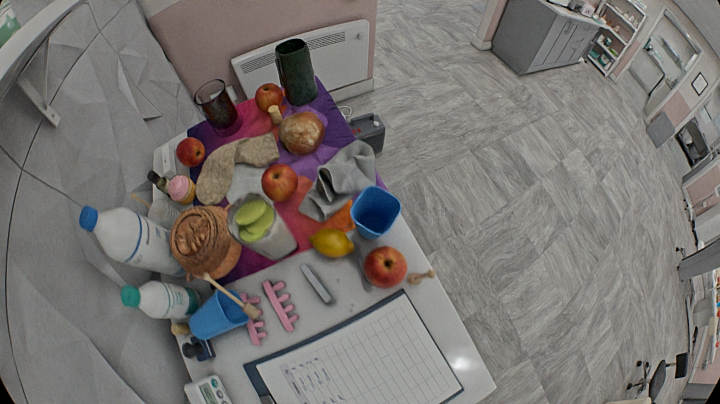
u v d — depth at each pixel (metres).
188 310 0.309
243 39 0.972
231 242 0.339
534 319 1.045
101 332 0.170
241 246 0.370
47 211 0.142
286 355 0.323
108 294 0.230
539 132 1.652
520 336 1.010
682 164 1.760
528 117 1.721
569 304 1.058
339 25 1.118
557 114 1.780
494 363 0.957
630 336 0.836
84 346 0.123
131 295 0.203
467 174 1.454
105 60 0.335
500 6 1.642
